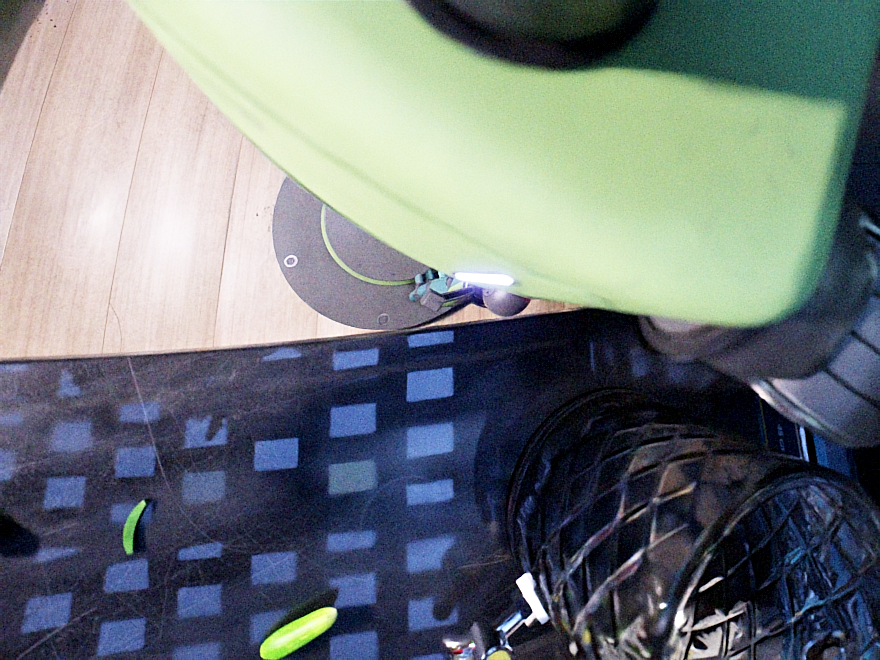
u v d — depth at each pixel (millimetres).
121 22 1028
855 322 200
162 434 334
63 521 284
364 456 399
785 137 156
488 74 113
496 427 461
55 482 290
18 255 809
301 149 136
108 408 322
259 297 1008
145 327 885
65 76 940
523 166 111
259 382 380
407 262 1070
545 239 114
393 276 1046
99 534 292
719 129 143
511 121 112
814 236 148
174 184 992
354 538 373
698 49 149
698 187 132
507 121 112
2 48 167
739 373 207
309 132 113
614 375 537
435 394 445
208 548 322
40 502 282
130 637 280
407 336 451
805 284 142
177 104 1042
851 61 188
